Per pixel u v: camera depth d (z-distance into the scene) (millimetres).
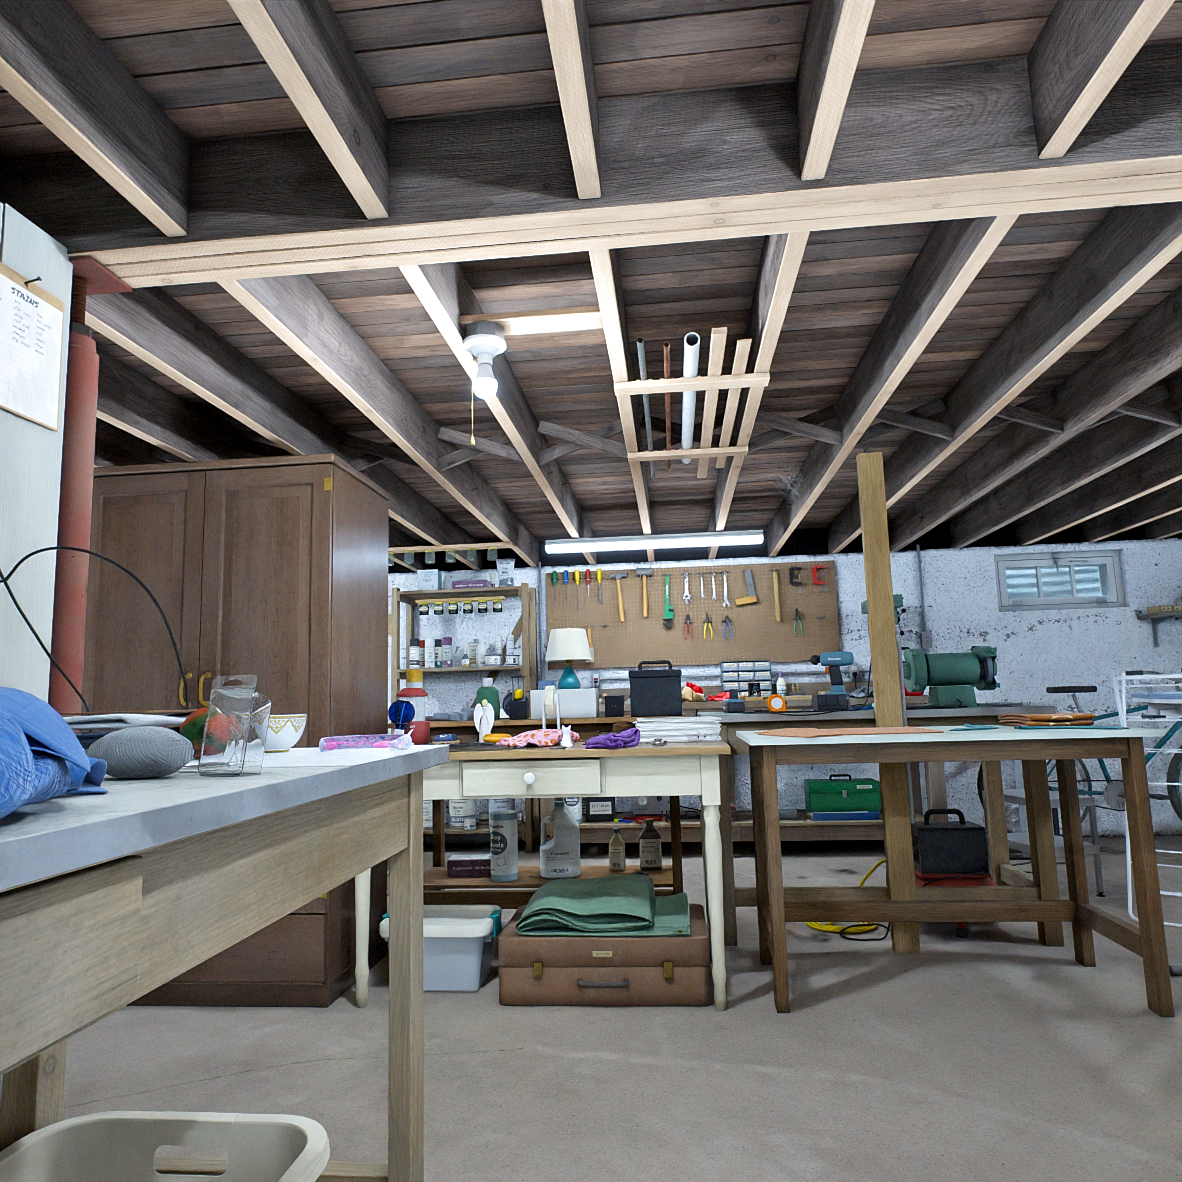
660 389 2412
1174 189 1505
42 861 511
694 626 5469
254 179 1597
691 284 2239
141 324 2094
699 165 1507
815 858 4658
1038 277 2255
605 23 1371
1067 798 2810
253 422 2650
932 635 5335
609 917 2649
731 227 1588
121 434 3232
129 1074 2130
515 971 2540
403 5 1322
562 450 3258
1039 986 2571
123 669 2751
